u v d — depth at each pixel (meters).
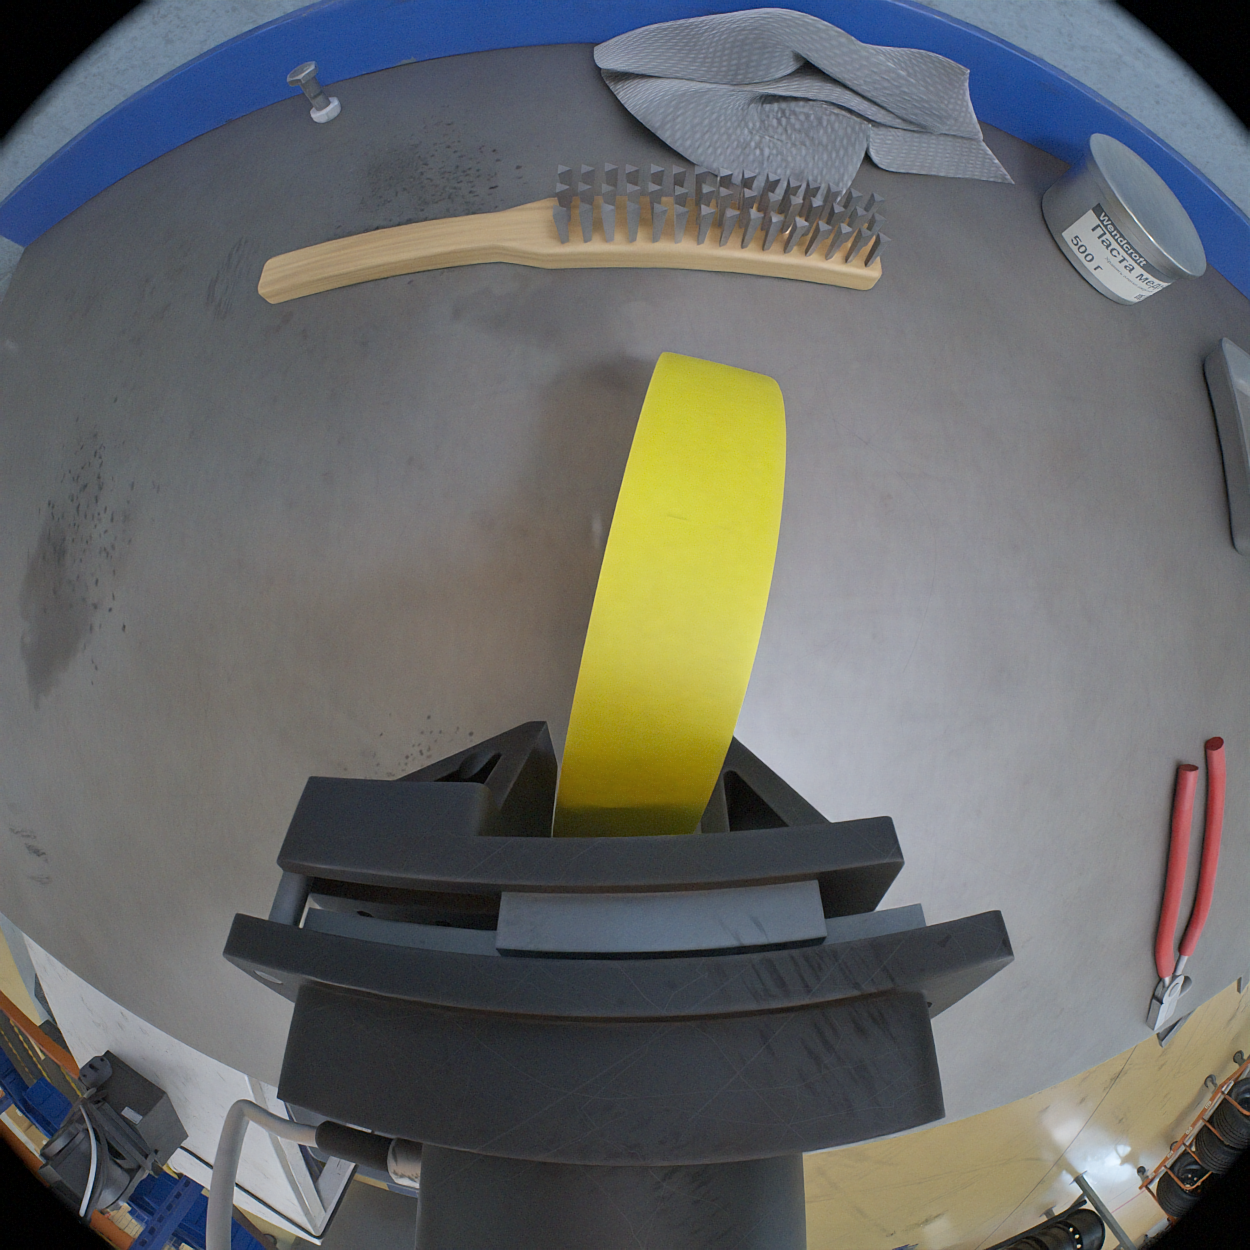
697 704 0.084
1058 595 0.202
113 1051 0.282
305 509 0.202
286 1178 0.287
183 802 0.209
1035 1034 0.215
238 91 0.161
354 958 0.057
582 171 0.158
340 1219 0.590
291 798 0.208
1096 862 0.208
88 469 0.200
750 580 0.082
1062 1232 0.878
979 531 0.201
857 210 0.158
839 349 0.197
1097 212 0.148
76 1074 0.589
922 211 0.192
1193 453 0.197
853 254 0.173
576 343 0.198
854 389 0.198
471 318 0.197
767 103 0.182
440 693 0.205
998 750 0.205
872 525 0.201
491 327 0.198
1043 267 0.193
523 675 0.204
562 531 0.202
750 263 0.186
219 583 0.203
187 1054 0.277
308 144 0.190
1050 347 0.195
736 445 0.087
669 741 0.086
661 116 0.173
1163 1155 1.246
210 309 0.196
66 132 0.112
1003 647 0.203
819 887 0.067
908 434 0.199
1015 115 0.167
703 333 0.198
